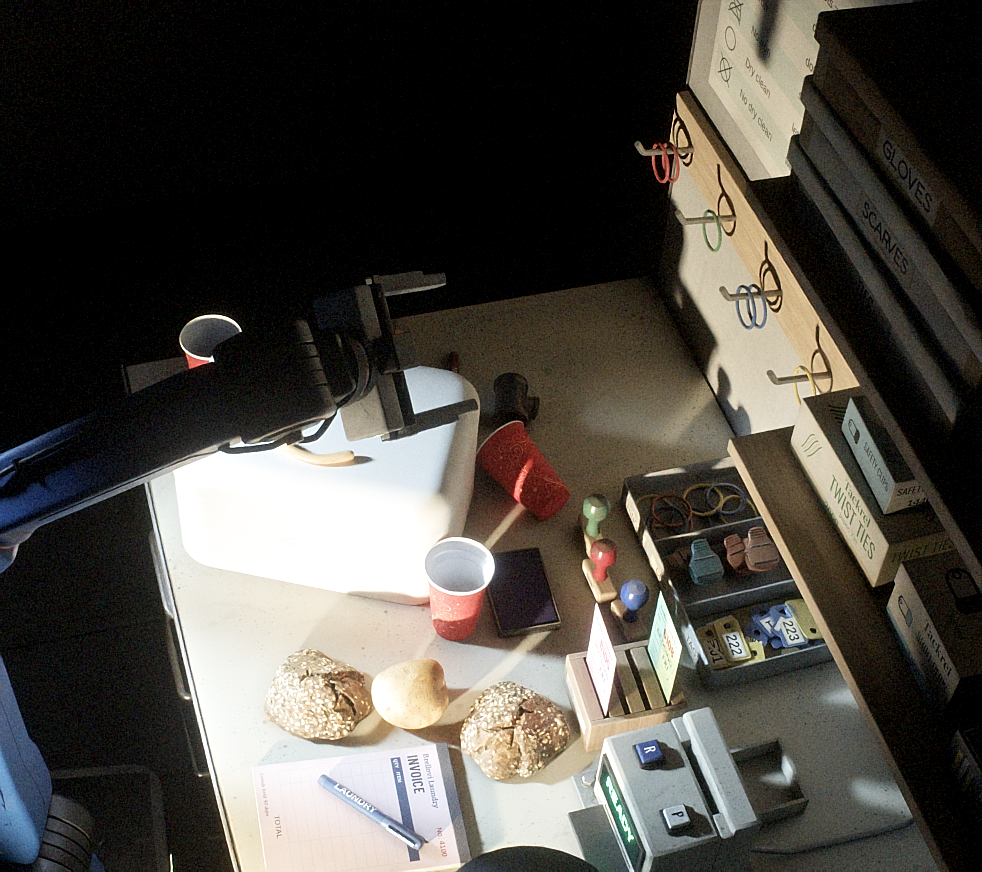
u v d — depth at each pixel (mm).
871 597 1524
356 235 3753
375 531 1862
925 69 1196
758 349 2049
